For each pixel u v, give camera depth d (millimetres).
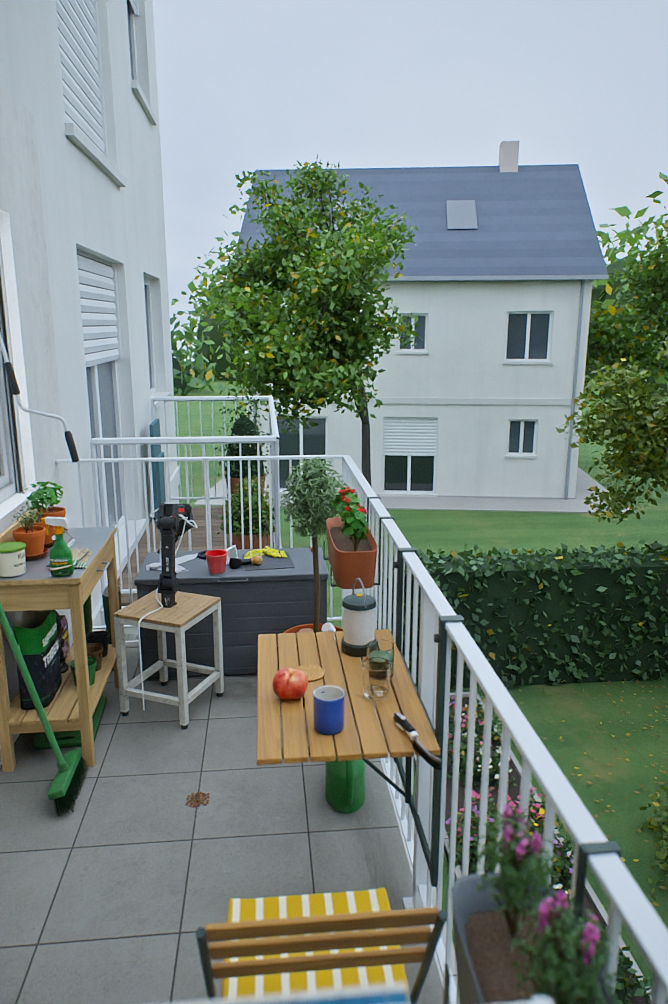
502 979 970
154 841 2562
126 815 2696
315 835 2589
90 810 2724
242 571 3676
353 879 2387
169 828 2626
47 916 2246
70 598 2813
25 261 3448
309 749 1798
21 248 3396
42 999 1975
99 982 2023
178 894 2327
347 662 2233
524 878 974
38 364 3606
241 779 2904
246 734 3218
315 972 1463
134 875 2406
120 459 3880
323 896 1653
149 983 2019
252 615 3673
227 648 3698
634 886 952
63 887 2358
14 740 3159
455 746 1769
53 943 2150
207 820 2667
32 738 3193
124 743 3152
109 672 3316
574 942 816
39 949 2129
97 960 2092
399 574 2333
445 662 1799
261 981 1443
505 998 943
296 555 3928
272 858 2480
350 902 1636
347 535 2685
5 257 3279
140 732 3236
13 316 3339
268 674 2159
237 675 3753
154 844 2547
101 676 3278
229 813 2705
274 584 3646
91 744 2962
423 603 2019
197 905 2283
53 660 3078
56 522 2768
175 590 3318
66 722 2931
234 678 3722
